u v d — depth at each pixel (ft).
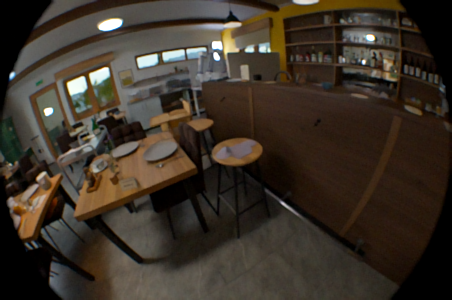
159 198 3.427
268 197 4.982
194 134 3.290
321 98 2.490
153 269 3.029
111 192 2.383
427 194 1.014
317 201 3.347
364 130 1.956
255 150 3.219
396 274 1.306
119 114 9.840
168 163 3.097
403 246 1.338
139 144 4.207
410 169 1.320
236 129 5.573
